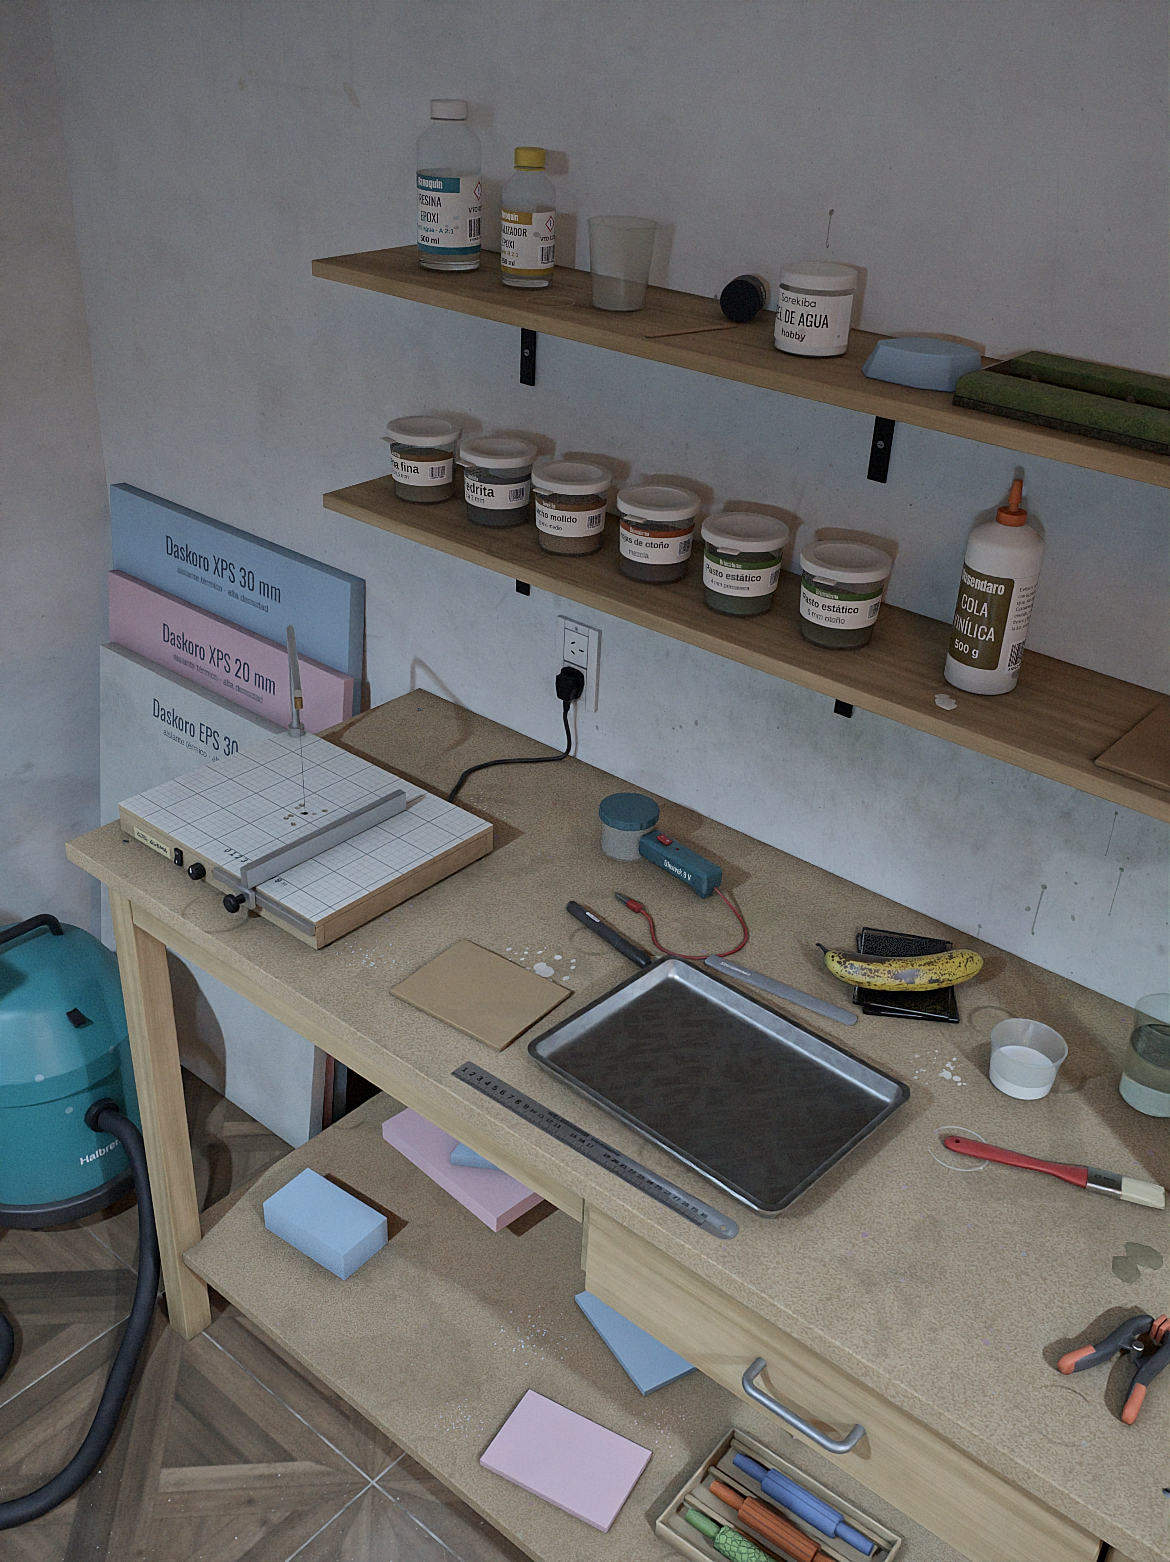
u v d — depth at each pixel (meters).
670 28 1.538
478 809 1.893
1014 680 1.428
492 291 1.596
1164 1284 1.264
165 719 2.477
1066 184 1.337
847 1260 1.271
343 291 1.996
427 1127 2.238
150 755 2.532
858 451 1.574
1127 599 1.441
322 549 2.227
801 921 1.709
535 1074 1.460
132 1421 2.073
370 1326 2.013
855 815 1.753
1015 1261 1.279
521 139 1.713
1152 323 1.333
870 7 1.395
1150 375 1.306
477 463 1.717
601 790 1.950
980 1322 1.220
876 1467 1.239
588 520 1.671
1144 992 1.586
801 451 1.620
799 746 1.770
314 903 1.623
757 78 1.495
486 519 1.758
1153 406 1.277
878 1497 1.826
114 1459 2.021
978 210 1.398
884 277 1.484
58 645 2.586
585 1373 1.964
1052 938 1.637
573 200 1.696
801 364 1.381
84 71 2.183
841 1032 1.538
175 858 1.734
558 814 1.892
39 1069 2.173
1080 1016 1.579
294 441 2.177
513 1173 1.469
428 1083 1.451
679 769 1.912
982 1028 1.554
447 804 1.819
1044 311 1.392
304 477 2.193
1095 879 1.575
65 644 2.597
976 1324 1.218
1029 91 1.329
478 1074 1.455
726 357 1.391
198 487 2.376
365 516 1.801
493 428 1.907
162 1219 2.085
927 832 1.695
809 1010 1.567
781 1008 1.568
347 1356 1.970
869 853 1.760
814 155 1.485
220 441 2.294
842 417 1.572
